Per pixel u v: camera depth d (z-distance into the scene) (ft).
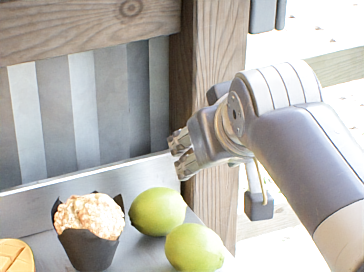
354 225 1.801
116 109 3.552
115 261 3.282
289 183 2.013
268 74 2.217
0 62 3.052
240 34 3.305
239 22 3.274
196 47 3.253
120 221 3.103
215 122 2.536
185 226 3.119
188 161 2.847
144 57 3.503
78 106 3.458
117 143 3.645
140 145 3.709
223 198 3.720
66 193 3.402
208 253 3.069
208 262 3.080
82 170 3.414
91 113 3.534
